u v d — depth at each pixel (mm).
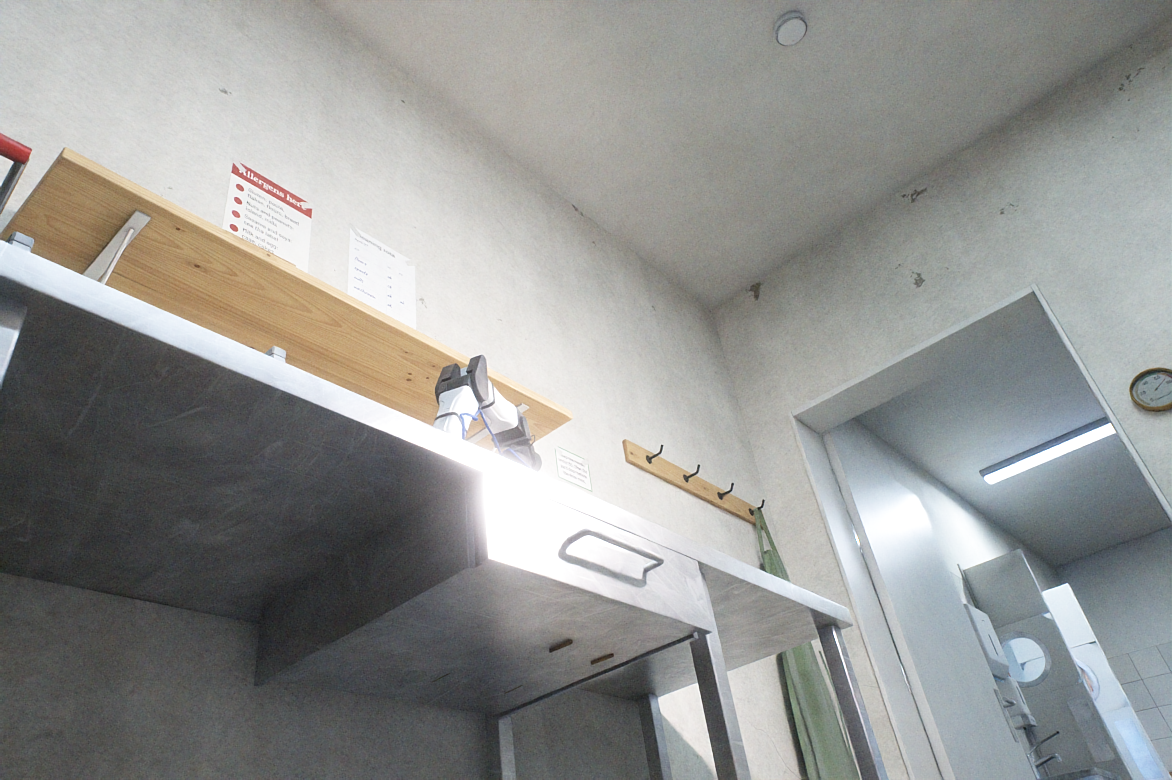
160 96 1909
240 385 941
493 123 3008
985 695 3484
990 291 3099
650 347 3264
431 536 1167
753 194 3435
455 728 1684
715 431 3348
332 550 1283
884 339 3317
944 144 3355
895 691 2878
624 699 2123
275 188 2051
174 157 1852
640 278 3520
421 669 1388
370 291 2133
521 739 1801
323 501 1164
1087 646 5293
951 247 3272
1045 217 3064
